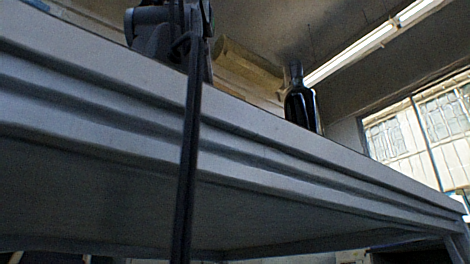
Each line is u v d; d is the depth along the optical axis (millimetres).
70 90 170
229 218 610
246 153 251
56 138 159
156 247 1149
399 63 3157
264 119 269
